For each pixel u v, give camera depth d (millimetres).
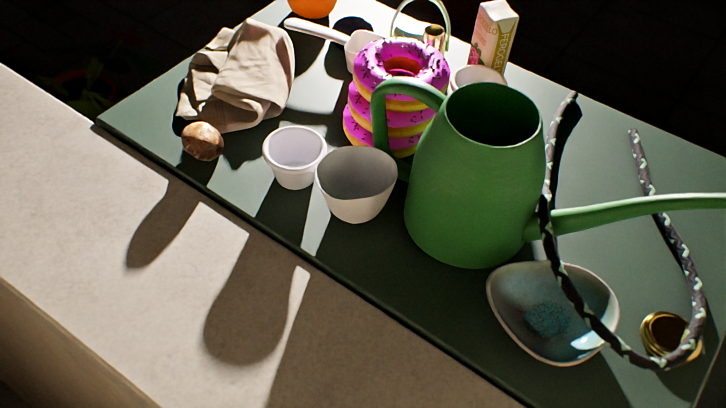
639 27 2454
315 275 670
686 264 683
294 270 673
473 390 599
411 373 607
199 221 708
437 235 656
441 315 641
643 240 712
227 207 726
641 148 787
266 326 631
